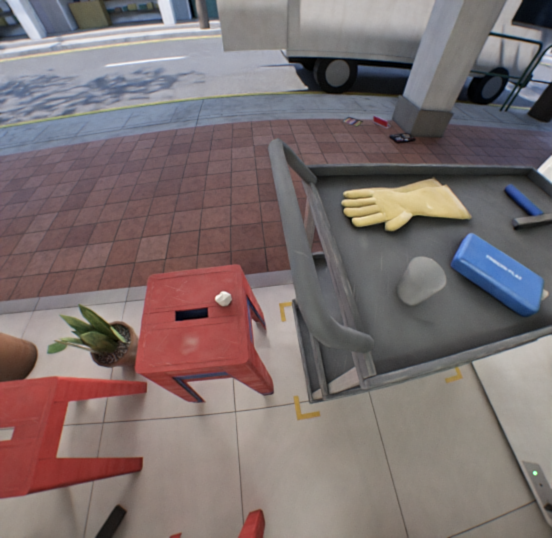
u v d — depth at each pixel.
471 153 2.301
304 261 0.235
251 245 1.438
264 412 0.928
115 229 1.493
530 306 0.319
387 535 0.685
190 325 0.563
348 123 2.477
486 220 0.477
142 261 1.348
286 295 1.255
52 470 0.476
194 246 1.423
